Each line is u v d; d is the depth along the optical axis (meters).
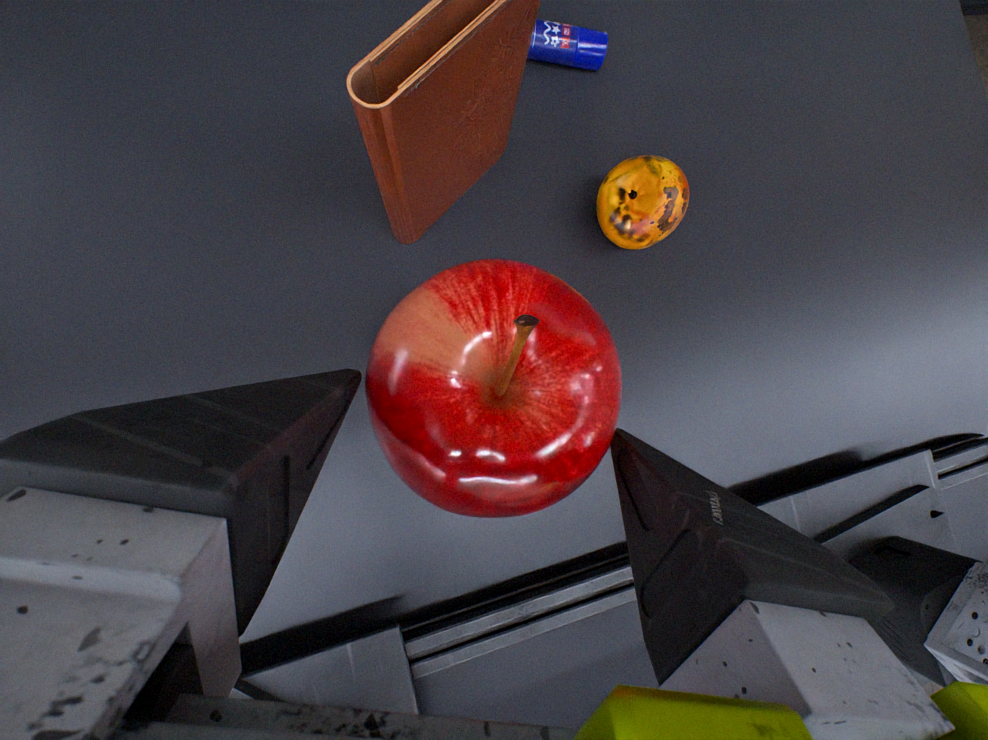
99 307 0.300
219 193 0.319
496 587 0.332
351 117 0.340
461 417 0.082
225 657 0.057
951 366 0.422
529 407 0.089
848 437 0.396
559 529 0.344
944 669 0.276
